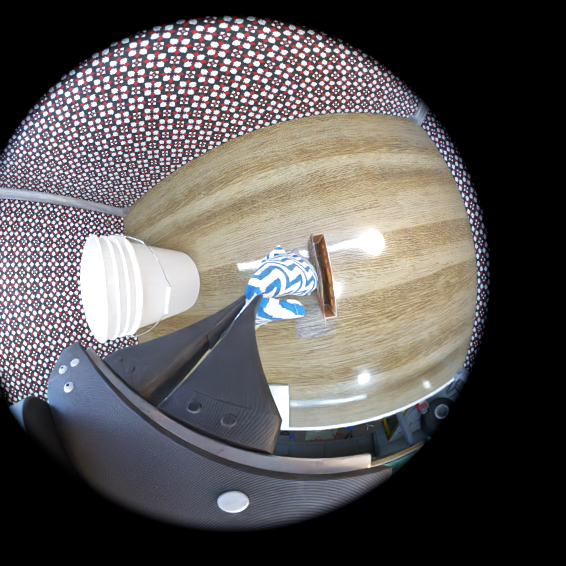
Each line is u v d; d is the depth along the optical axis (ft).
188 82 0.673
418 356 0.705
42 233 1.190
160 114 1.006
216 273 1.825
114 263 0.930
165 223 2.203
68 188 1.370
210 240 1.851
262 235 1.578
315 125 1.172
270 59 0.413
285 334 1.493
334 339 1.265
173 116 1.093
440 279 0.612
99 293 1.435
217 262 1.816
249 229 1.636
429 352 0.607
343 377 1.180
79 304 1.781
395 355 0.897
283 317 0.479
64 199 1.474
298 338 1.432
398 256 0.939
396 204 0.890
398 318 0.930
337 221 1.235
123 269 0.998
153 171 1.984
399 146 0.664
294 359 1.444
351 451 1.647
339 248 1.245
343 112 0.928
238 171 1.663
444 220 0.498
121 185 2.006
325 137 1.152
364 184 1.048
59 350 1.216
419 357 0.693
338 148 1.110
